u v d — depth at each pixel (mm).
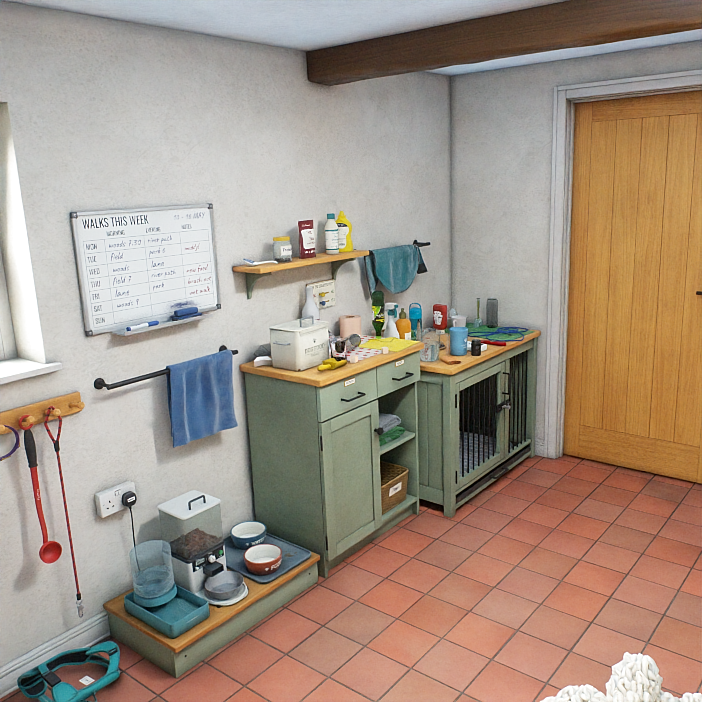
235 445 3050
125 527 2656
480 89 3925
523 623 2613
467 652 2463
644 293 3662
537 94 3729
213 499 2691
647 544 3124
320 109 3216
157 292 2630
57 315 2344
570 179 3748
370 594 2830
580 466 3979
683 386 3636
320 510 2887
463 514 3469
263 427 3004
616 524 3316
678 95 3371
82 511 2505
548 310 3920
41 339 2315
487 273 4137
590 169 3704
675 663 2366
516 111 3821
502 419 3761
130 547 2684
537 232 3889
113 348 2525
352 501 3016
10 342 2423
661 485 3700
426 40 2722
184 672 2415
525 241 3945
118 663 2369
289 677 2374
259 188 2982
